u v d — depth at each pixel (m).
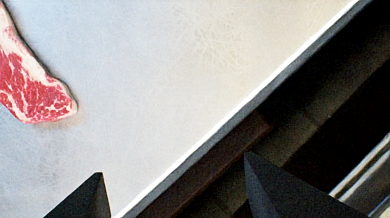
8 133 0.384
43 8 0.384
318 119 1.308
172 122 0.370
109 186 0.374
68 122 0.379
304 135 1.312
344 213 0.126
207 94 0.368
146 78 0.373
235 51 0.366
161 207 0.695
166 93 0.371
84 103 0.378
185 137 0.368
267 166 0.147
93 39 0.378
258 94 0.366
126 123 0.374
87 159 0.376
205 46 0.369
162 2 0.373
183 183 0.693
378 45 1.296
